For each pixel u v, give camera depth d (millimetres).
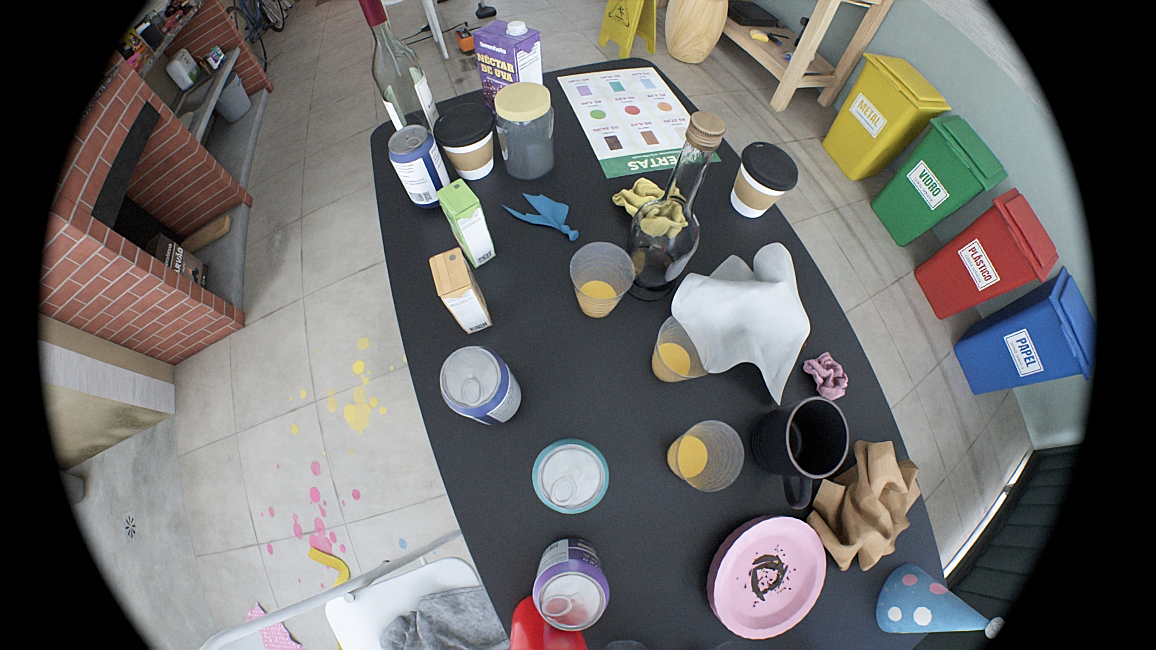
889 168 1594
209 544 911
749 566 335
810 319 464
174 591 805
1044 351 725
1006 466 985
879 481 322
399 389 1166
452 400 310
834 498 344
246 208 1430
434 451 405
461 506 384
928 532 345
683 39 1652
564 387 433
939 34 915
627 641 327
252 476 1030
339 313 1261
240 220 1363
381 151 574
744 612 315
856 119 1314
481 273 485
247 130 1623
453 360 321
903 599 286
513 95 432
